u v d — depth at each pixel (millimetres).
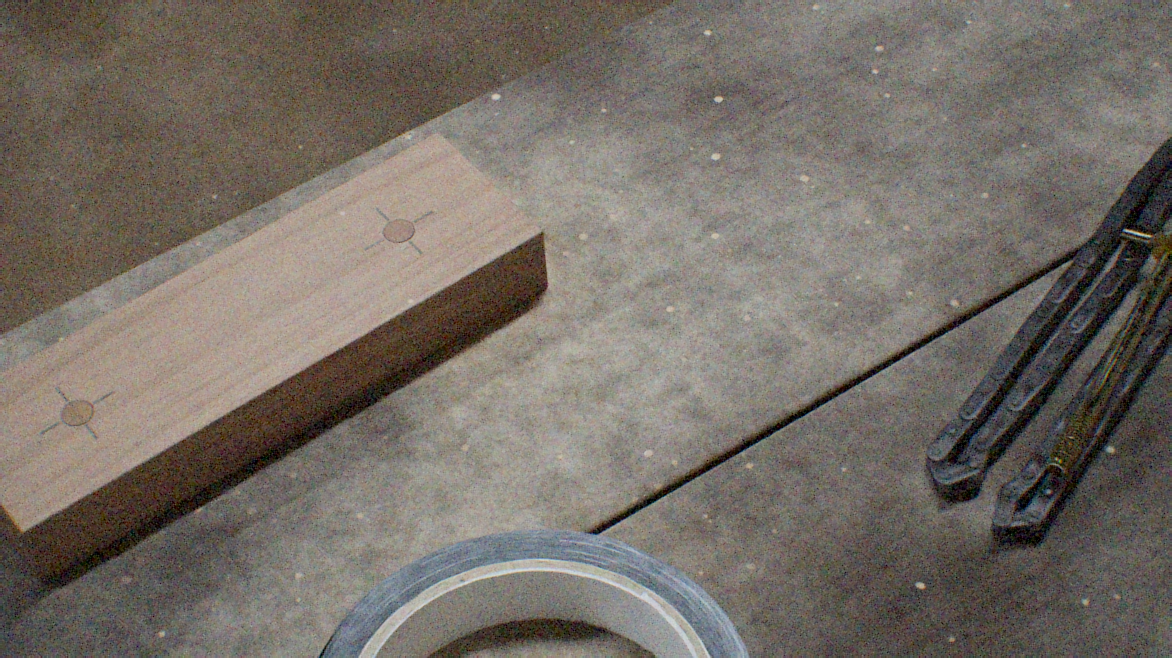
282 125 2004
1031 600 583
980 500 605
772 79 713
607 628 583
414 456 624
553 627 586
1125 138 689
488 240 643
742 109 705
